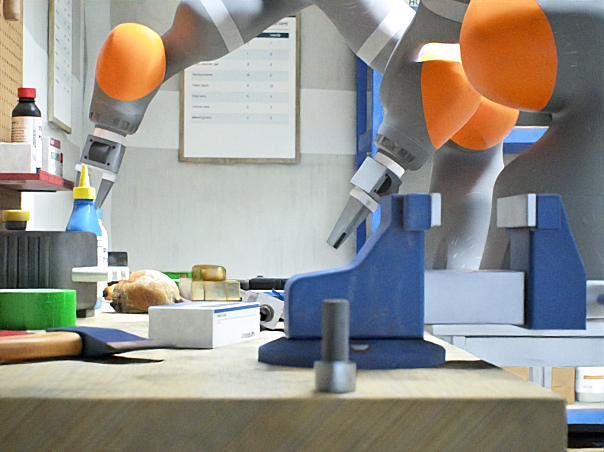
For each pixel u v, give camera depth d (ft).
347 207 7.373
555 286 3.777
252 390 3.080
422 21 7.077
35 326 5.086
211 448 2.942
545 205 3.704
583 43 5.554
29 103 7.713
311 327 3.728
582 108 5.658
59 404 2.924
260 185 13.223
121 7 13.159
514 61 5.557
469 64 5.702
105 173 8.175
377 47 8.138
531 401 2.983
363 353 3.614
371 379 3.340
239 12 8.081
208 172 13.195
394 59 7.392
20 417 2.919
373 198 7.364
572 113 5.698
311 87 13.258
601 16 5.605
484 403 2.976
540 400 2.985
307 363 3.638
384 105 7.516
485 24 5.634
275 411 2.950
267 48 13.188
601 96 5.624
